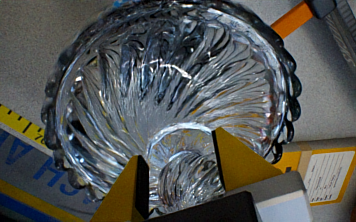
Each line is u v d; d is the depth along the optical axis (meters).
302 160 0.371
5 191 1.507
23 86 0.296
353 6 0.289
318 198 0.411
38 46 0.280
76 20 0.274
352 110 0.368
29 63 0.286
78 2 0.267
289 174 0.133
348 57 0.294
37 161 1.451
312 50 0.322
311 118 0.365
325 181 0.397
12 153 1.410
